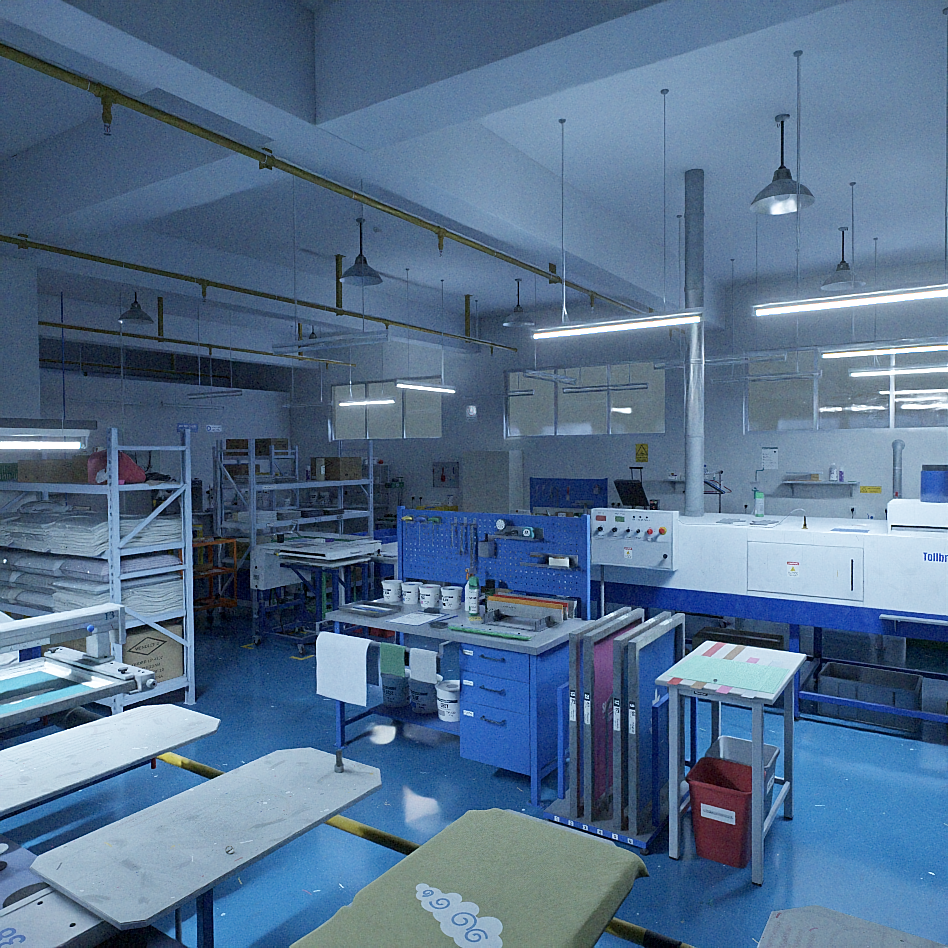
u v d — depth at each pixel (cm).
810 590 481.2
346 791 211.7
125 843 184.4
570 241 616.6
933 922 283.2
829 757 435.0
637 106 477.3
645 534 530.9
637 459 1092.6
